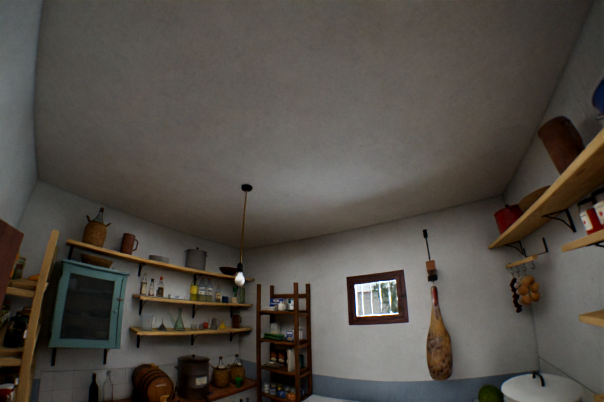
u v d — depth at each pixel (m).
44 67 0.464
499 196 1.638
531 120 0.805
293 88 0.771
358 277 2.149
